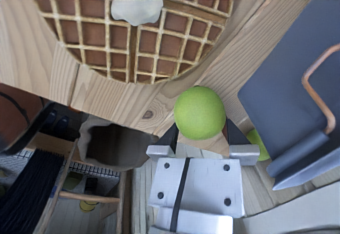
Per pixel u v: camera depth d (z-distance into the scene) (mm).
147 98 189
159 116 216
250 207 311
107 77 141
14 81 135
